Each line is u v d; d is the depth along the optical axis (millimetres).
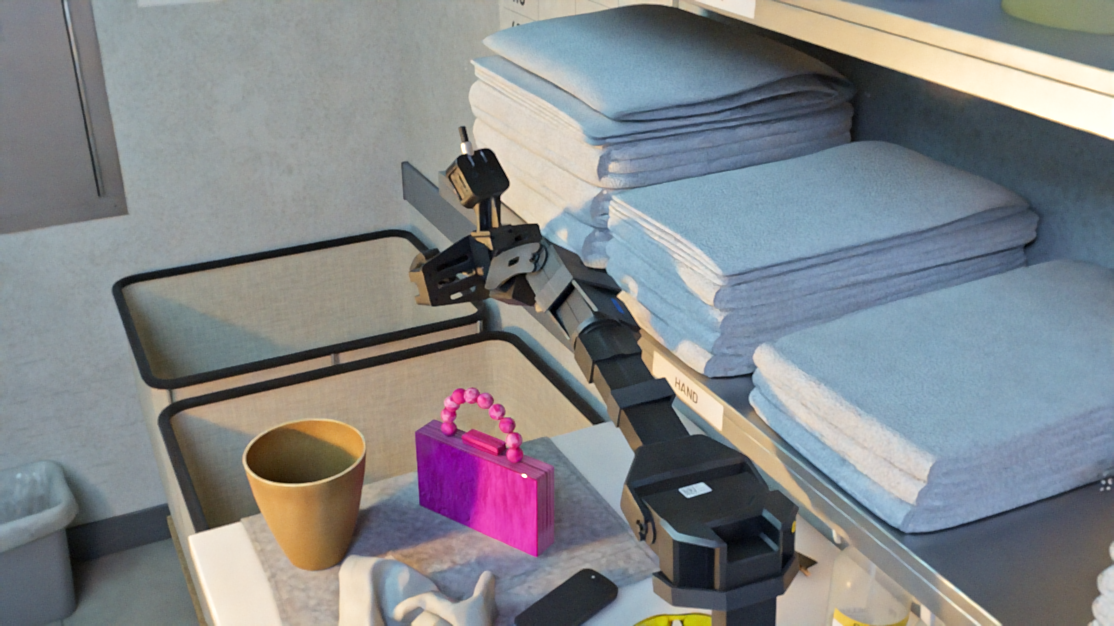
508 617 1338
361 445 1405
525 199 1266
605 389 897
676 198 1040
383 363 2208
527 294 1044
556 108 1153
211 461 2128
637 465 820
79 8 2343
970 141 1152
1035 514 785
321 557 1393
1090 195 1035
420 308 2816
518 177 1270
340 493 1342
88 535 2825
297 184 2719
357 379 2203
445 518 1512
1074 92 562
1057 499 801
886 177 1082
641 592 1385
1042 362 847
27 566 2547
